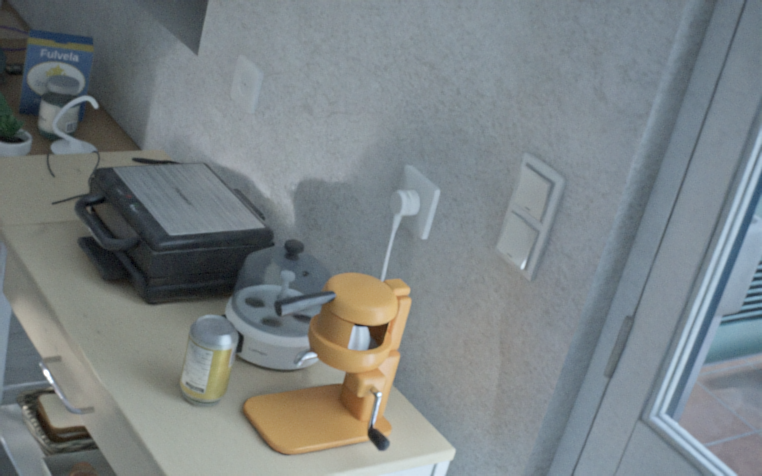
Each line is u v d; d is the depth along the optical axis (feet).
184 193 6.687
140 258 6.326
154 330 6.216
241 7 7.561
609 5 5.148
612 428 5.547
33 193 7.160
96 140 8.741
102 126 8.968
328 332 5.554
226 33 7.729
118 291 6.454
